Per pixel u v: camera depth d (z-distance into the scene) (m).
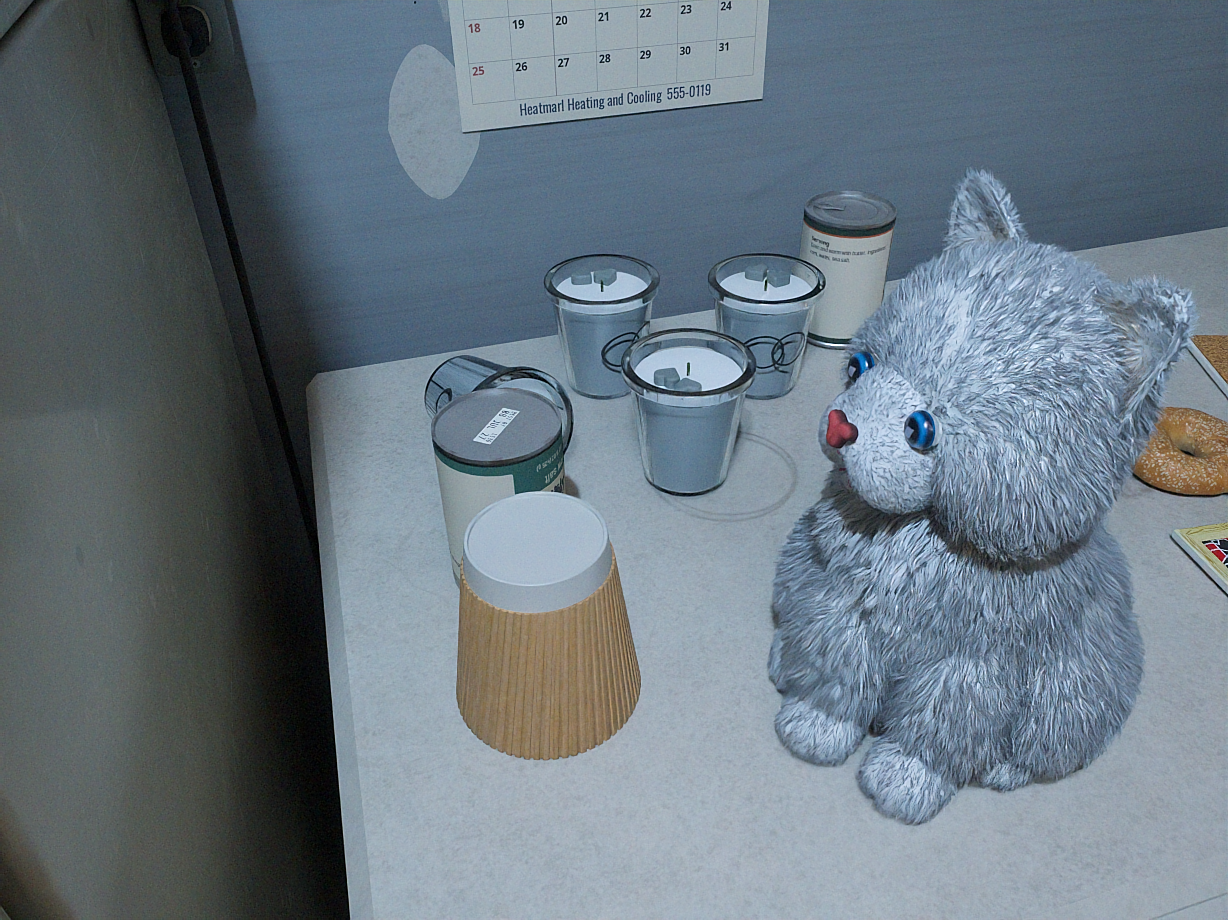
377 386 0.812
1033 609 0.421
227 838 0.488
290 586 0.928
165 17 0.682
